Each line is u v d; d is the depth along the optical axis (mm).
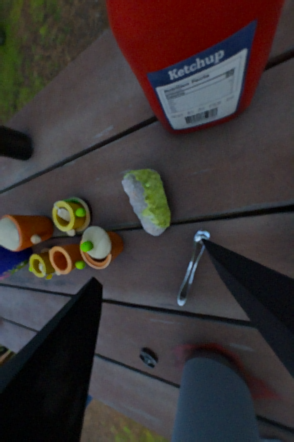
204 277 196
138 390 289
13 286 465
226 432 130
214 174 171
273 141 145
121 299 268
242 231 169
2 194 390
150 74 94
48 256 311
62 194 289
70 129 253
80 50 1042
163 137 189
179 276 212
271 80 138
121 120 210
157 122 189
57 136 269
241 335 188
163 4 61
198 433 131
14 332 512
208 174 174
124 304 272
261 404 192
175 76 95
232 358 198
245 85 109
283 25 130
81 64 223
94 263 224
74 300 72
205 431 131
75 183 269
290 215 149
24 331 475
